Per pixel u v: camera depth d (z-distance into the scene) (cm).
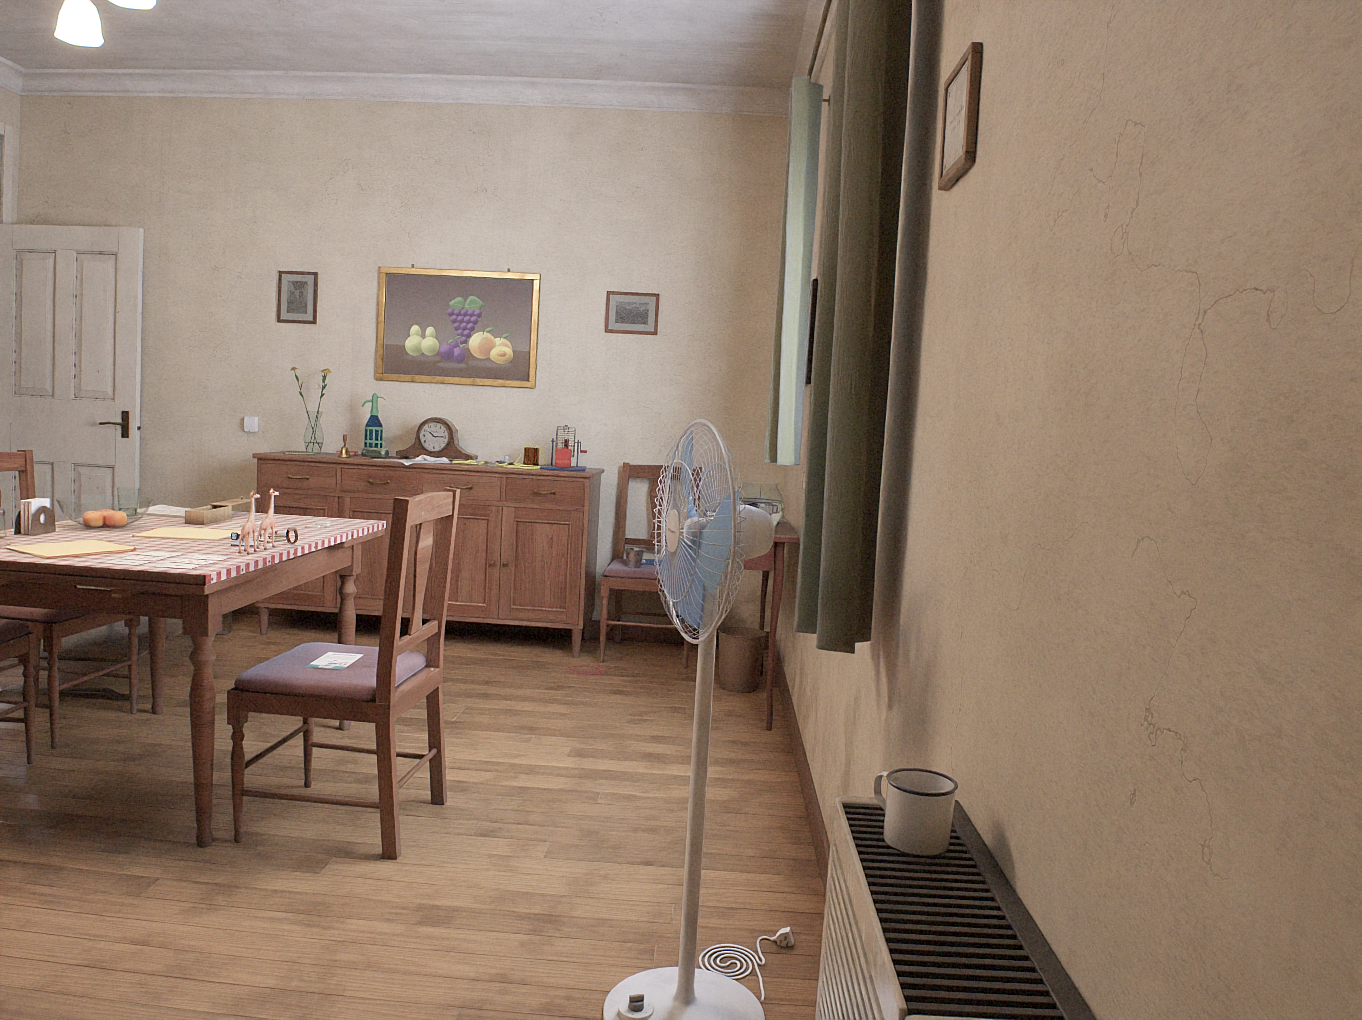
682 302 507.1
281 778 303.3
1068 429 100.0
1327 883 53.1
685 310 507.4
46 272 499.7
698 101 495.1
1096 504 91.4
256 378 519.5
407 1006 190.5
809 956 218.6
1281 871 57.7
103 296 499.7
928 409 168.8
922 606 164.2
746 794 315.0
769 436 379.8
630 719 387.2
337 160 507.0
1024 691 108.8
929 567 160.8
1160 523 77.7
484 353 512.7
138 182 512.1
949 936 95.6
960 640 138.1
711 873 257.6
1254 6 66.1
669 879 252.8
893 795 115.5
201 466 525.2
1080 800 90.4
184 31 441.7
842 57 192.5
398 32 436.0
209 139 508.5
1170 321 77.8
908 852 114.3
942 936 95.5
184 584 232.4
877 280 190.1
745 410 511.0
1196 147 74.4
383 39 445.2
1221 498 68.2
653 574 467.8
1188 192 75.5
